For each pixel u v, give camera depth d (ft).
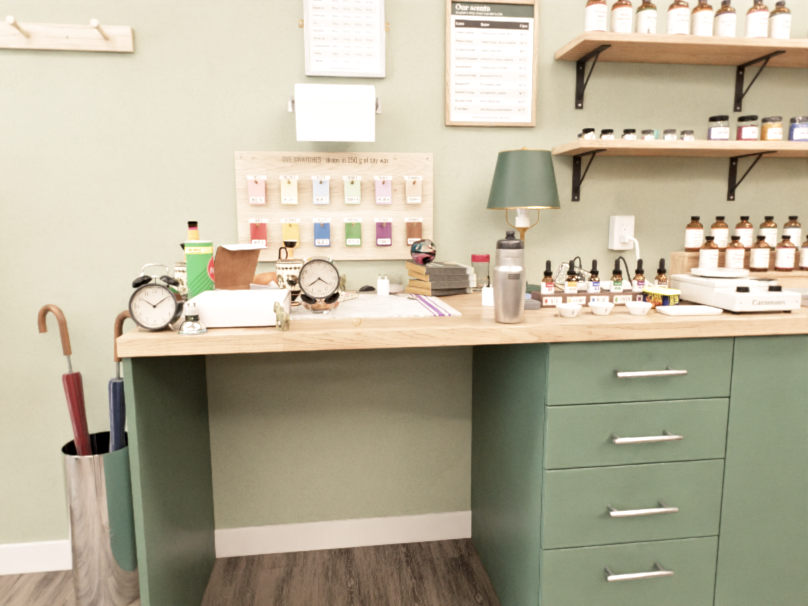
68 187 5.630
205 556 5.811
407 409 6.411
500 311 4.129
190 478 5.280
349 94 5.418
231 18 5.607
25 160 5.546
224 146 5.766
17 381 5.824
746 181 6.557
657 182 6.419
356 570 6.084
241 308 3.990
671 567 4.561
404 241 6.084
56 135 5.551
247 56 5.675
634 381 4.288
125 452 5.422
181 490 4.959
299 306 4.915
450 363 6.401
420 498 6.583
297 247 5.947
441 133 6.030
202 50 5.614
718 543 4.595
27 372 5.825
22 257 5.666
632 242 6.339
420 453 6.506
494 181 5.636
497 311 4.152
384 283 5.550
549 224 6.324
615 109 6.238
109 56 5.514
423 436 6.481
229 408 6.147
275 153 5.786
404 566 6.150
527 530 4.720
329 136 5.438
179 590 4.819
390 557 6.315
